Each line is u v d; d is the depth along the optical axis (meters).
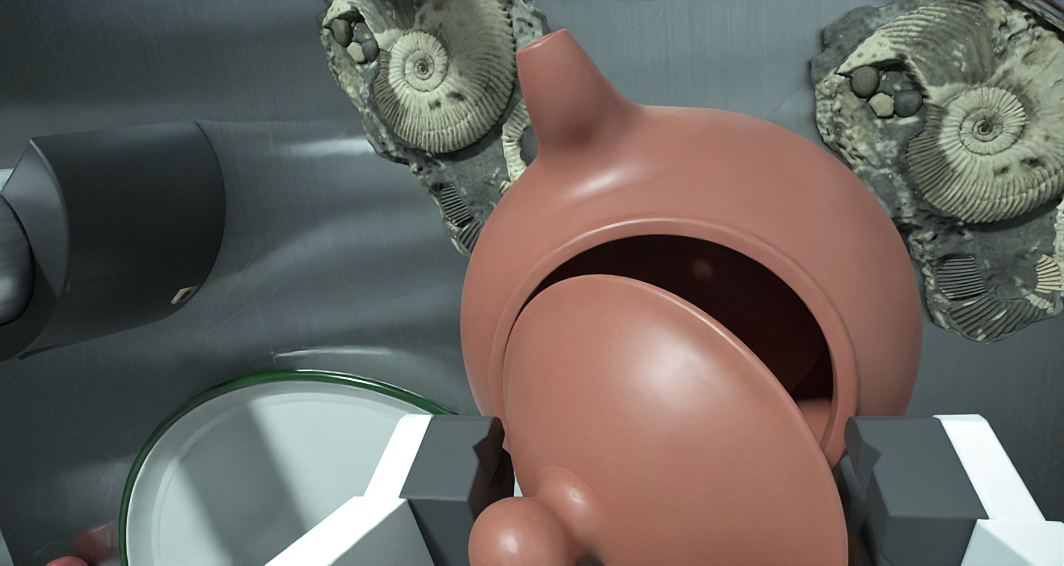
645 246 0.131
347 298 0.276
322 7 0.244
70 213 0.207
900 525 0.065
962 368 0.228
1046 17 0.173
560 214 0.092
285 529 0.310
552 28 0.228
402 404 0.269
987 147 0.189
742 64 0.218
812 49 0.212
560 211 0.092
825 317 0.080
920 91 0.194
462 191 0.238
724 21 0.215
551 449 0.071
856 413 0.083
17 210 0.210
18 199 0.209
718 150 0.088
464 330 0.110
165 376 0.311
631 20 0.221
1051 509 0.235
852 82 0.201
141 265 0.243
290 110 0.258
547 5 0.226
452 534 0.082
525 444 0.076
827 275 0.081
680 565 0.063
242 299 0.288
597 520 0.066
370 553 0.076
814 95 0.215
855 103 0.202
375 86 0.228
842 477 0.083
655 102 0.227
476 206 0.240
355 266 0.271
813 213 0.084
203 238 0.270
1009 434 0.231
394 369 0.281
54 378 0.328
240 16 0.252
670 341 0.064
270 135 0.263
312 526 0.305
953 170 0.193
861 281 0.083
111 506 0.345
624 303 0.068
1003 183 0.189
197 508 0.318
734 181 0.085
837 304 0.080
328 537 0.075
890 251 0.088
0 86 0.286
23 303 0.218
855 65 0.197
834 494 0.057
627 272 0.134
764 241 0.080
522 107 0.220
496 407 0.099
